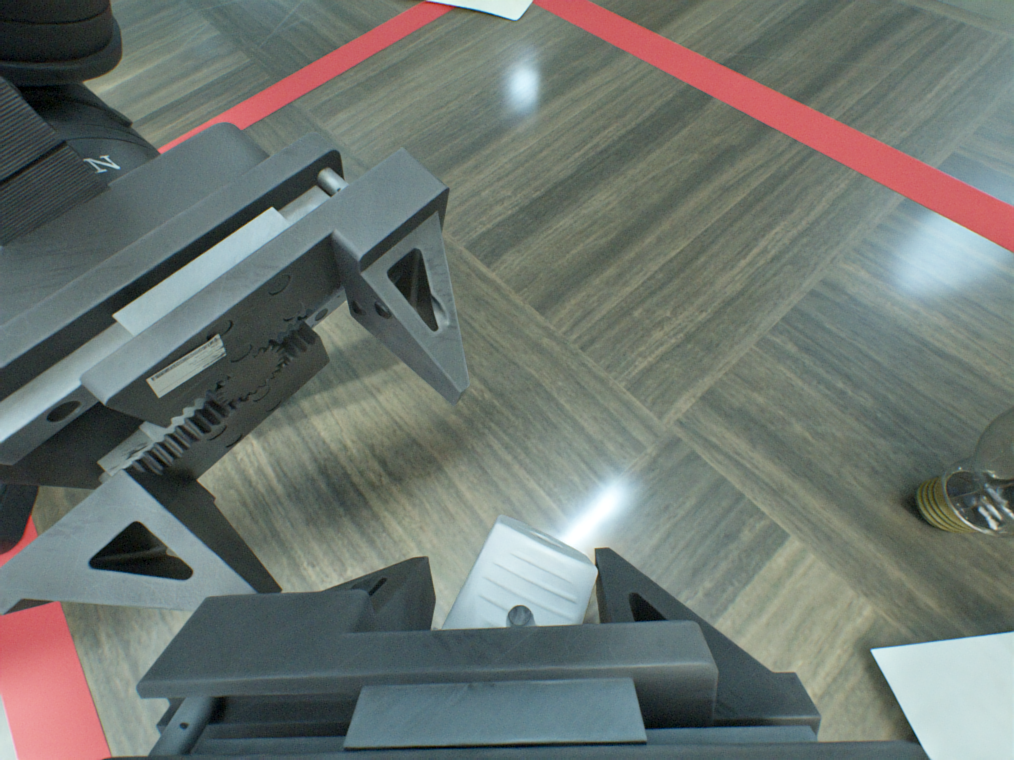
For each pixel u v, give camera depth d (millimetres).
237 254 101
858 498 233
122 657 232
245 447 277
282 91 438
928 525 225
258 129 415
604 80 401
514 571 112
